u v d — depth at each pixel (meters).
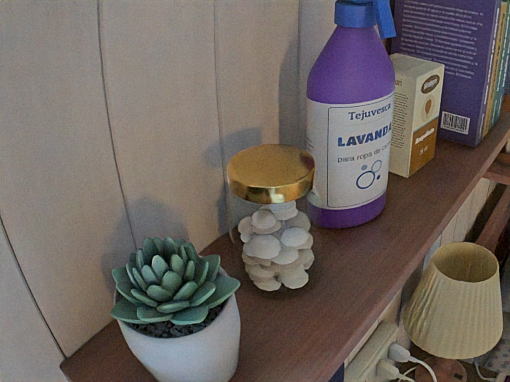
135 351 0.239
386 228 0.459
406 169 0.539
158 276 0.241
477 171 0.572
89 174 0.271
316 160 0.417
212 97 0.370
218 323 0.252
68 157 0.251
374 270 0.405
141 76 0.295
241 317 0.340
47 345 0.245
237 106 0.402
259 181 0.320
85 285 0.280
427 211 0.490
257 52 0.406
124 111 0.289
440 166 0.574
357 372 0.810
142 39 0.285
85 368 0.260
